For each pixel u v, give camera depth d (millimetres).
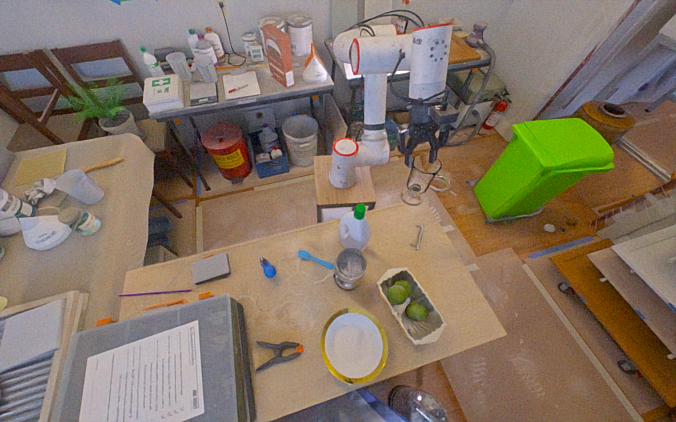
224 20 1660
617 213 1758
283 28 1631
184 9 1558
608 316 1472
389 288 814
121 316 849
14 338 791
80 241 1037
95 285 940
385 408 724
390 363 777
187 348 642
